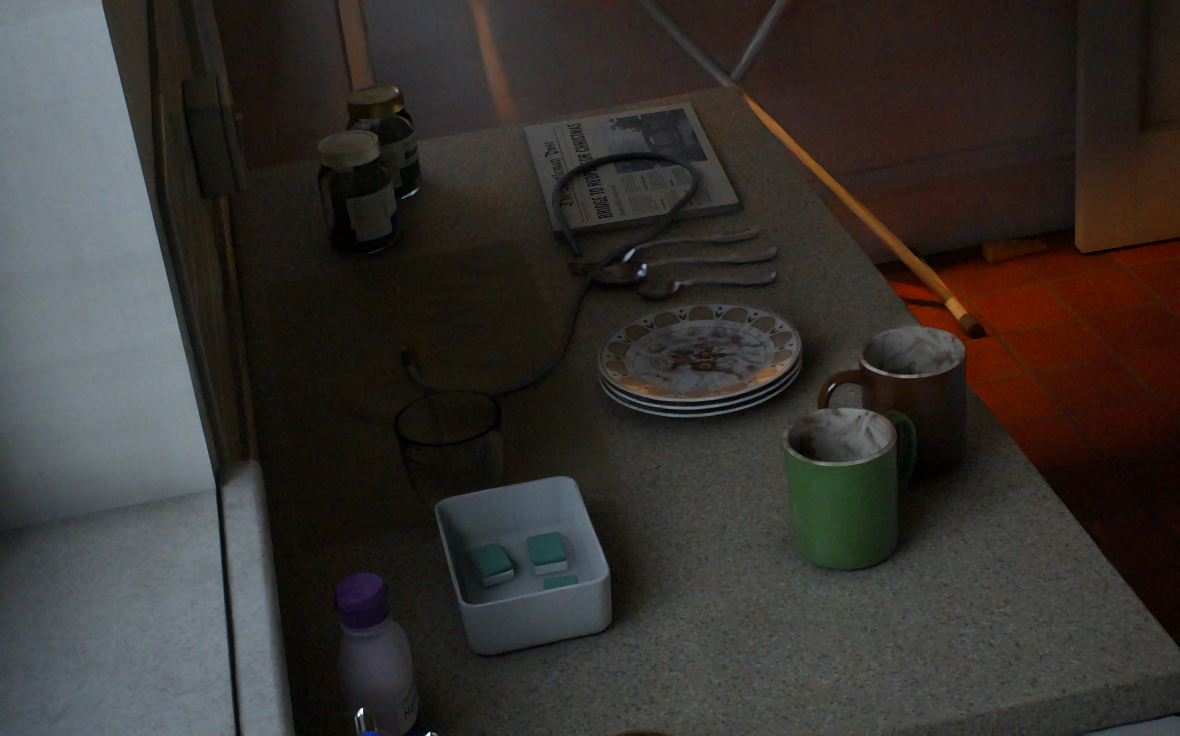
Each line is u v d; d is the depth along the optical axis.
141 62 1.463
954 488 1.589
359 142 2.062
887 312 1.853
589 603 1.454
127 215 1.259
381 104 2.148
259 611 1.231
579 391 1.787
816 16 3.690
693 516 1.594
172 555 1.291
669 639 1.459
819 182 3.835
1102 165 3.768
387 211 2.077
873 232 3.621
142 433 1.329
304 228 2.161
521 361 1.847
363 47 3.554
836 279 1.922
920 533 1.541
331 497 1.678
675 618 1.480
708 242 2.023
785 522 1.573
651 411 1.706
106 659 1.201
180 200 1.468
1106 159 3.764
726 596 1.497
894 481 1.492
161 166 1.374
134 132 1.251
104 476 1.338
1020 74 3.822
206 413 1.409
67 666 1.199
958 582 1.482
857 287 1.903
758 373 1.727
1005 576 1.482
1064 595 1.455
